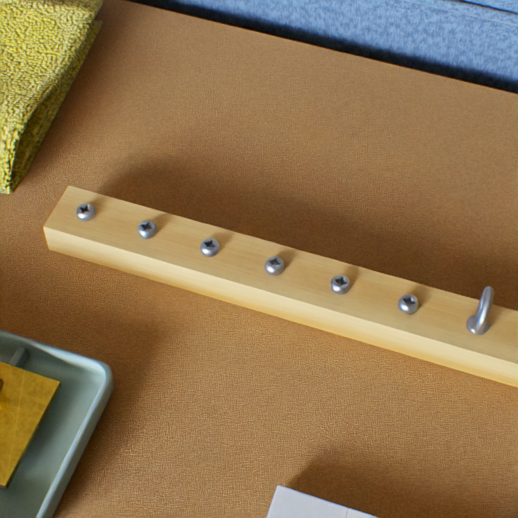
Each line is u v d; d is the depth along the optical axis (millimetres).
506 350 398
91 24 528
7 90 489
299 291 414
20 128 464
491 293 388
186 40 544
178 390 401
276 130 501
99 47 538
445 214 467
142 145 491
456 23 526
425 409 399
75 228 432
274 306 420
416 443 389
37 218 458
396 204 471
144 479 376
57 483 359
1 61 511
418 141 499
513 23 511
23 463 375
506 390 406
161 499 371
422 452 387
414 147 496
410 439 390
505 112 515
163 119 503
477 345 399
